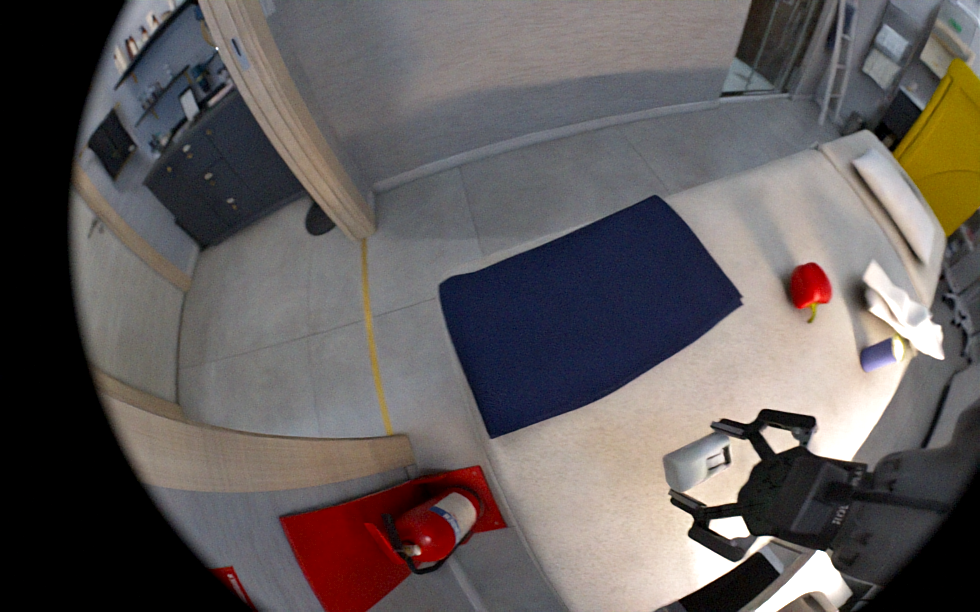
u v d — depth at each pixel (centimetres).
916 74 90.0
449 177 144.1
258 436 24.6
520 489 29.2
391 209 133.3
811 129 183.2
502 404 33.1
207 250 116.5
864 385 30.8
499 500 68.3
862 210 55.1
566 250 46.7
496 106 129.2
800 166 63.2
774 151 161.2
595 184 140.7
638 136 161.5
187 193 80.0
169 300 75.5
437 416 84.1
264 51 46.6
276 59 53.7
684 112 175.6
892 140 125.6
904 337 33.8
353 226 115.7
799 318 40.5
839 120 193.4
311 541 17.4
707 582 17.2
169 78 45.3
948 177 50.9
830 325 38.9
